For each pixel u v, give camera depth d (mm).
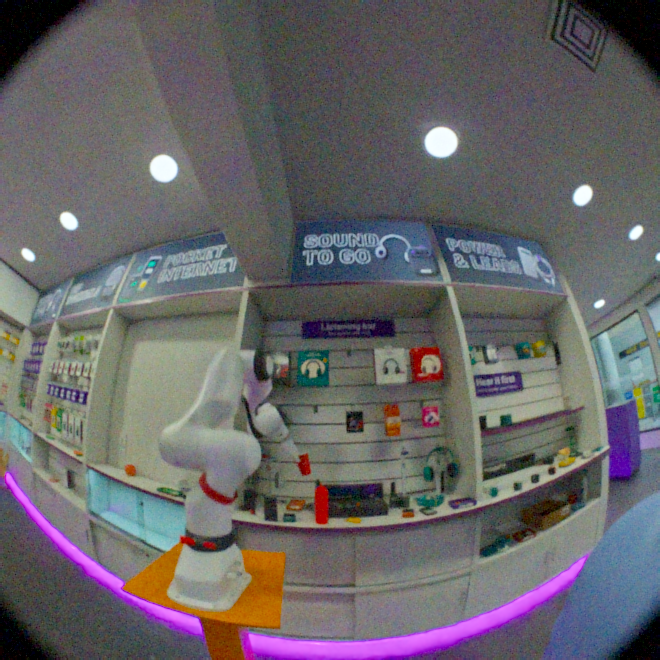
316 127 893
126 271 1459
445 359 1335
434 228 1468
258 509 961
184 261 1437
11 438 882
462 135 843
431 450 1132
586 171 697
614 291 1841
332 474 1231
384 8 258
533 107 516
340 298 1408
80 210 955
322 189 1285
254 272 1257
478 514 808
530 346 1464
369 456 1263
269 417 989
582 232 1204
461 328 1169
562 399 1287
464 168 1045
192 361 1382
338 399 1394
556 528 683
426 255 1369
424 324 1559
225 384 547
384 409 1292
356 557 784
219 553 335
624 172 481
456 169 1064
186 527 364
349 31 392
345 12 296
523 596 528
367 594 695
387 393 1397
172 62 233
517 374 1380
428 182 1190
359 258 1364
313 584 740
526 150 790
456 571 699
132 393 1303
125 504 996
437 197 1290
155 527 959
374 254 1374
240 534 843
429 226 1466
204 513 368
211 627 237
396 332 1555
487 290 1277
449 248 1395
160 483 1069
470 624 536
